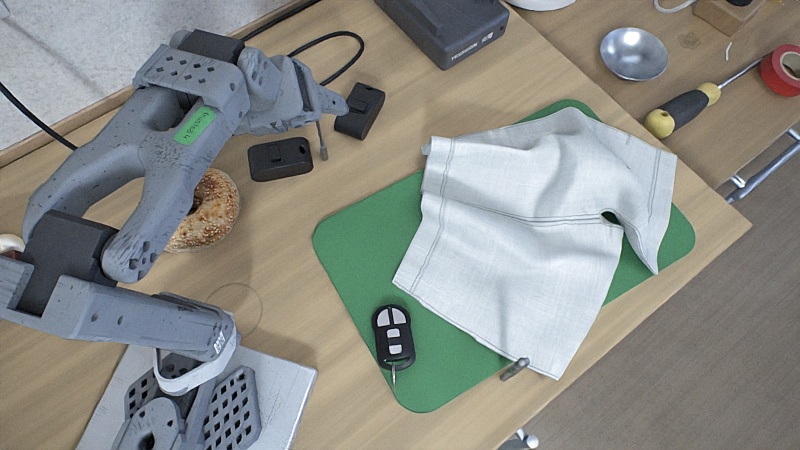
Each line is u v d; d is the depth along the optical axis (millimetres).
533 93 601
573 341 470
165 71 292
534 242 502
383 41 628
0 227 526
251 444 430
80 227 240
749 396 1296
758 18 718
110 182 275
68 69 526
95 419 440
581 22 711
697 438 1256
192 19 570
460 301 493
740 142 638
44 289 234
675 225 533
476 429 457
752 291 1403
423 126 581
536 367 466
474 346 481
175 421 373
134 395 431
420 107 591
